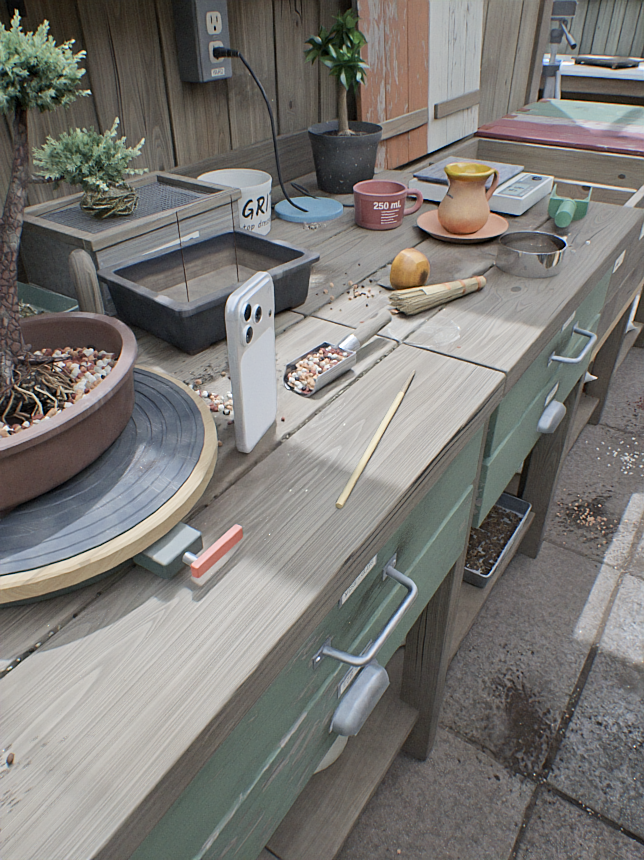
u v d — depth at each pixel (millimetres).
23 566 419
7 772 360
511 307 838
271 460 585
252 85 1213
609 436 2072
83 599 459
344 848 1117
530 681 1371
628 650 1432
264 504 538
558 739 1268
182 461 505
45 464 444
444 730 1287
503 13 2006
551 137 1826
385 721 1141
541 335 786
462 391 677
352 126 1285
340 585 493
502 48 2086
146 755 369
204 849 494
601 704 1329
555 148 1796
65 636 434
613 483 1886
